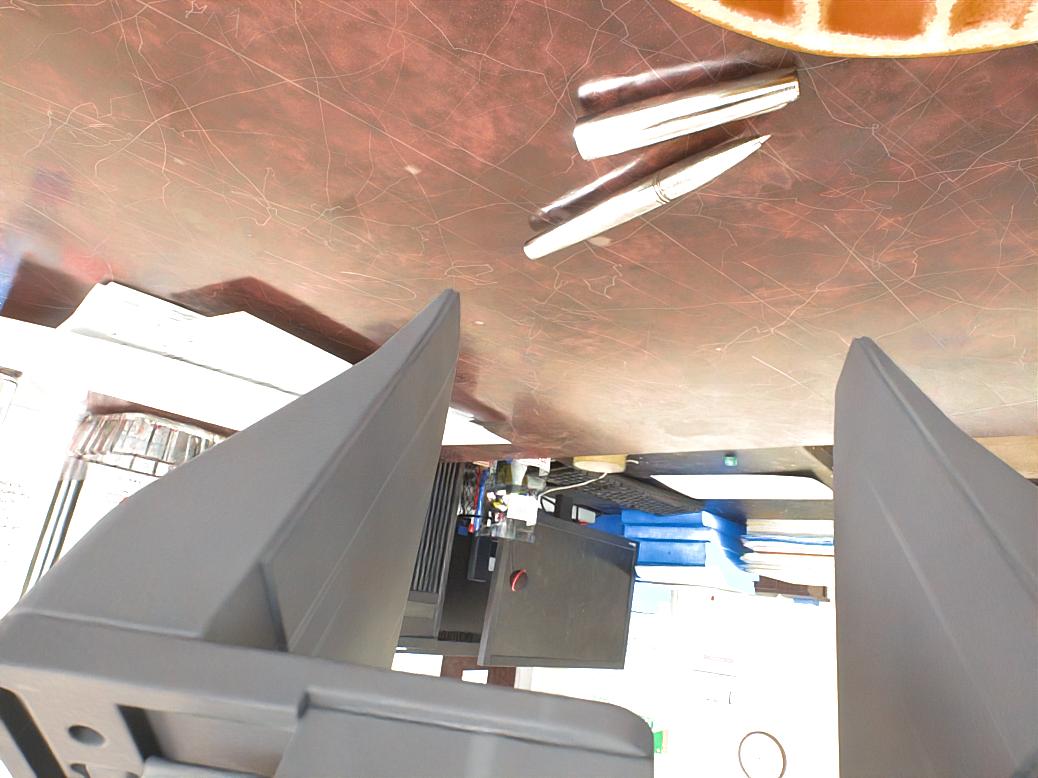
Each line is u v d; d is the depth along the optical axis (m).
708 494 1.385
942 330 0.341
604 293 0.347
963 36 0.136
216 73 0.228
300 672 0.056
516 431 0.642
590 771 0.053
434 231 0.309
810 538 1.508
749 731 4.217
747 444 0.588
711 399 0.485
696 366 0.428
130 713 0.058
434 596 0.985
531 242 0.293
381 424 0.092
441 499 1.019
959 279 0.294
